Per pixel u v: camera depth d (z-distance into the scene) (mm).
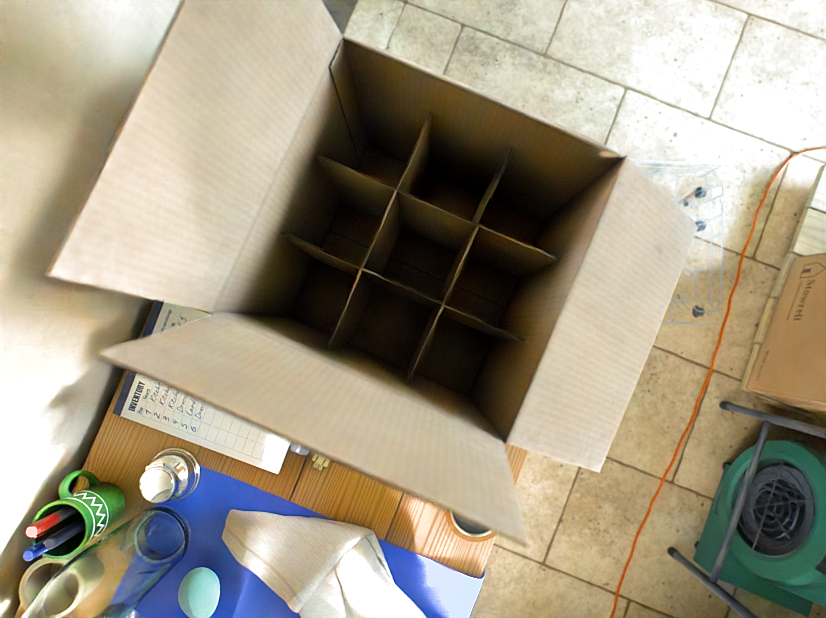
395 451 353
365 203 704
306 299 771
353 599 741
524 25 1615
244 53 388
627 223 494
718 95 1605
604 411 528
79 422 744
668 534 1522
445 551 758
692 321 1561
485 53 1609
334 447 322
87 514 671
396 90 550
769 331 1454
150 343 355
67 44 481
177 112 354
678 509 1527
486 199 604
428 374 765
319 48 463
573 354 487
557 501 1527
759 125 1598
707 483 1532
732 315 1562
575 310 477
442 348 767
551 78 1605
